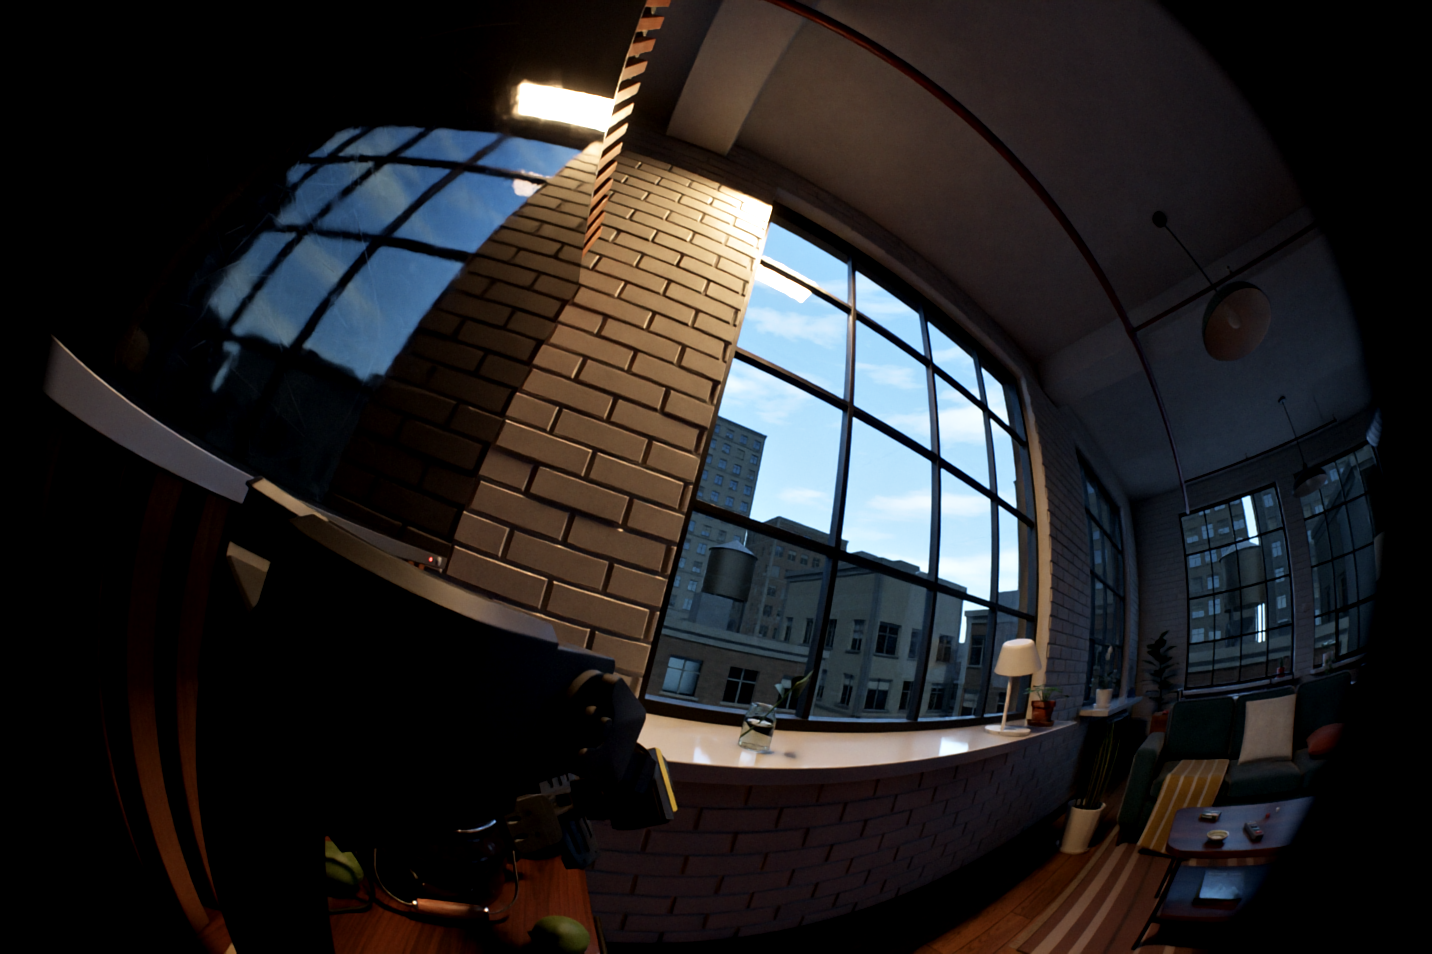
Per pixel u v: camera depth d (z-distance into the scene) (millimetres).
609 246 1004
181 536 92
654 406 922
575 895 339
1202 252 586
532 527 755
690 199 1192
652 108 1305
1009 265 1577
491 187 250
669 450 908
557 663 72
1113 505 2762
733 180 1332
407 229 180
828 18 581
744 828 726
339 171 90
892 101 1007
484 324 397
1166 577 2316
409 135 120
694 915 608
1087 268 1283
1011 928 461
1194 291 772
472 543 700
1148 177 550
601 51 225
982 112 856
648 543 837
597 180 671
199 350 57
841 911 717
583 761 72
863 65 877
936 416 1495
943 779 968
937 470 1406
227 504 134
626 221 1053
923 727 1077
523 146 250
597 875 581
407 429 311
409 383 285
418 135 127
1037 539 1649
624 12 186
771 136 1379
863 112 1116
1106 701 1431
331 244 118
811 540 1094
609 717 86
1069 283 1446
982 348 1916
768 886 692
